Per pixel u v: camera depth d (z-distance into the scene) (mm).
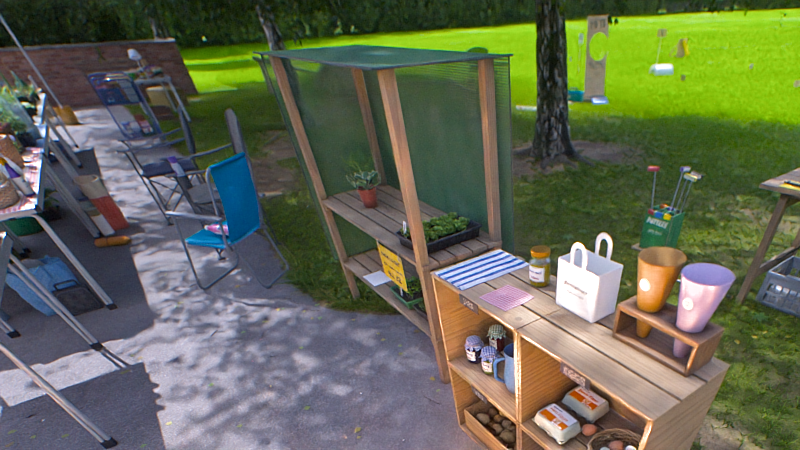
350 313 2813
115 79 5795
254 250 3616
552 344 1103
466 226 1876
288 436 2007
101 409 2184
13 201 2424
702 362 998
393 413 2102
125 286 3191
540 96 5200
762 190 4376
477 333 1719
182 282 3213
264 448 1955
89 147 6792
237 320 2788
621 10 3501
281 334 2651
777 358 2336
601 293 1115
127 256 3598
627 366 1028
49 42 9525
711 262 3211
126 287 3178
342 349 2514
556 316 1202
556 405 1399
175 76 10809
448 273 1410
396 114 1359
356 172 2241
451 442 1950
